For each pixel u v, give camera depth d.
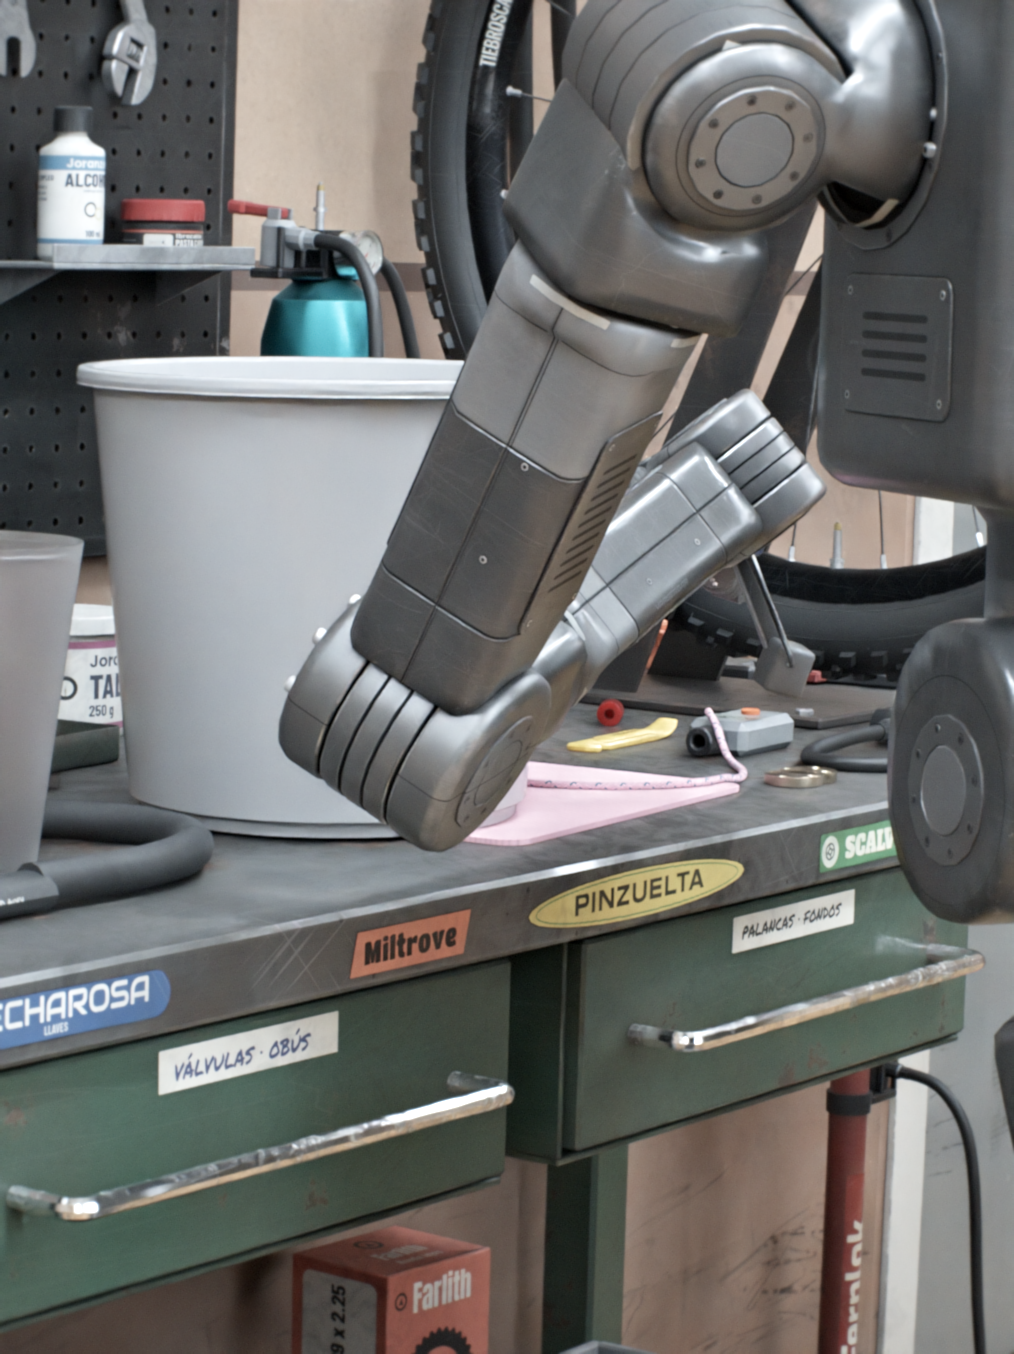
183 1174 1.691
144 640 2.045
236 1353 2.813
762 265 1.575
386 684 1.685
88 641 2.389
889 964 2.267
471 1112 1.862
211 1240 1.772
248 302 2.714
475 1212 3.046
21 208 2.488
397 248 2.848
